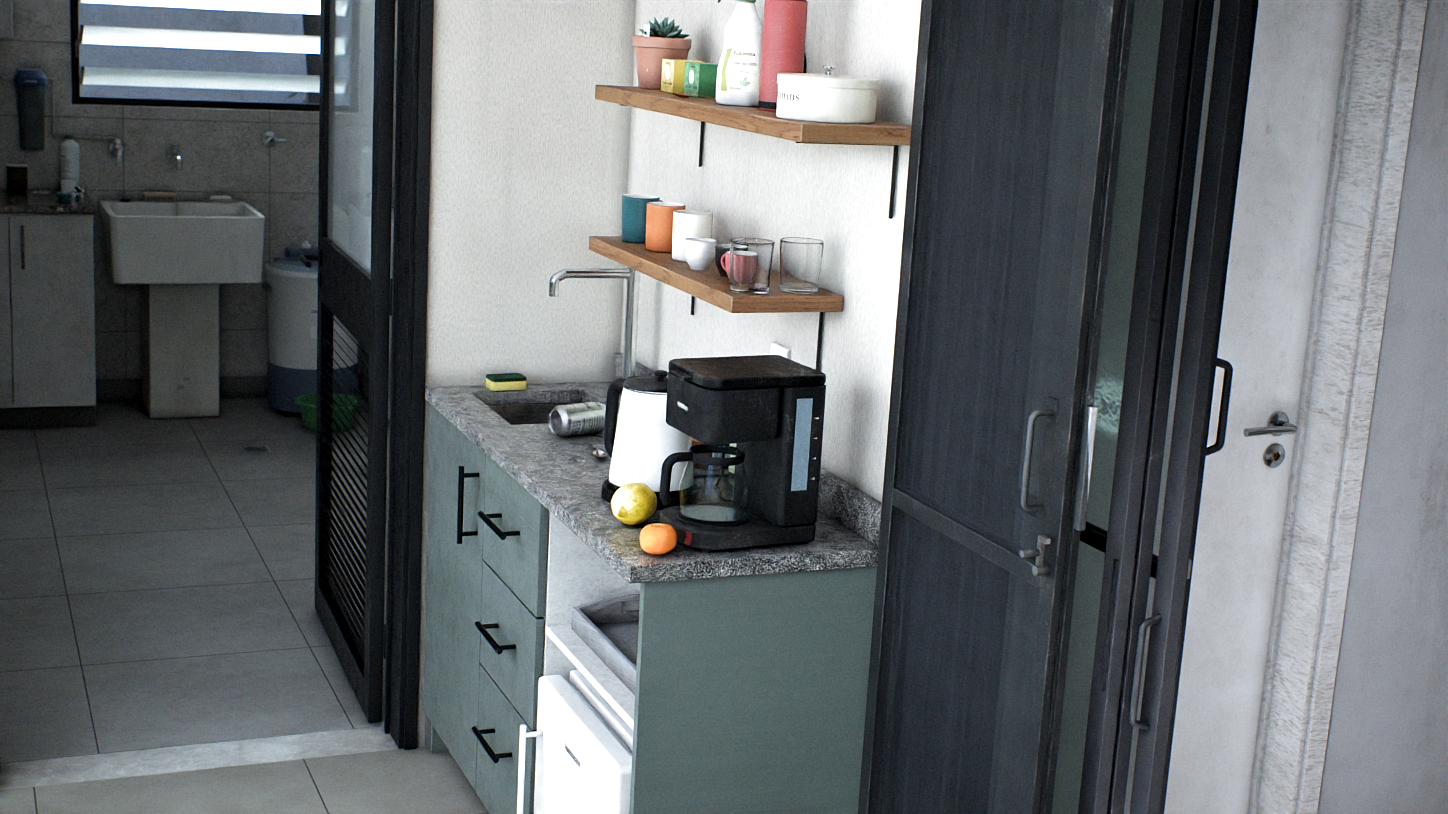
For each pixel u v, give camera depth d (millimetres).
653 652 3043
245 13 13135
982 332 2791
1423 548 3705
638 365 4264
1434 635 3770
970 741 2862
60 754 4294
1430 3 3411
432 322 4234
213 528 6119
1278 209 3524
